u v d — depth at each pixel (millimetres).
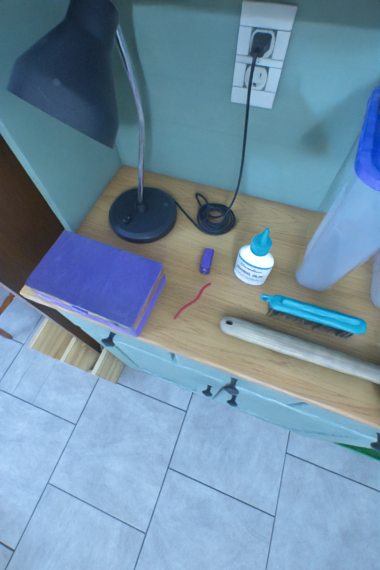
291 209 558
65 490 1057
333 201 365
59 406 1198
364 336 431
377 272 460
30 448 1126
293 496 1025
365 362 381
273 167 502
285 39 338
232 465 1076
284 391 399
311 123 415
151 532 990
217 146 506
